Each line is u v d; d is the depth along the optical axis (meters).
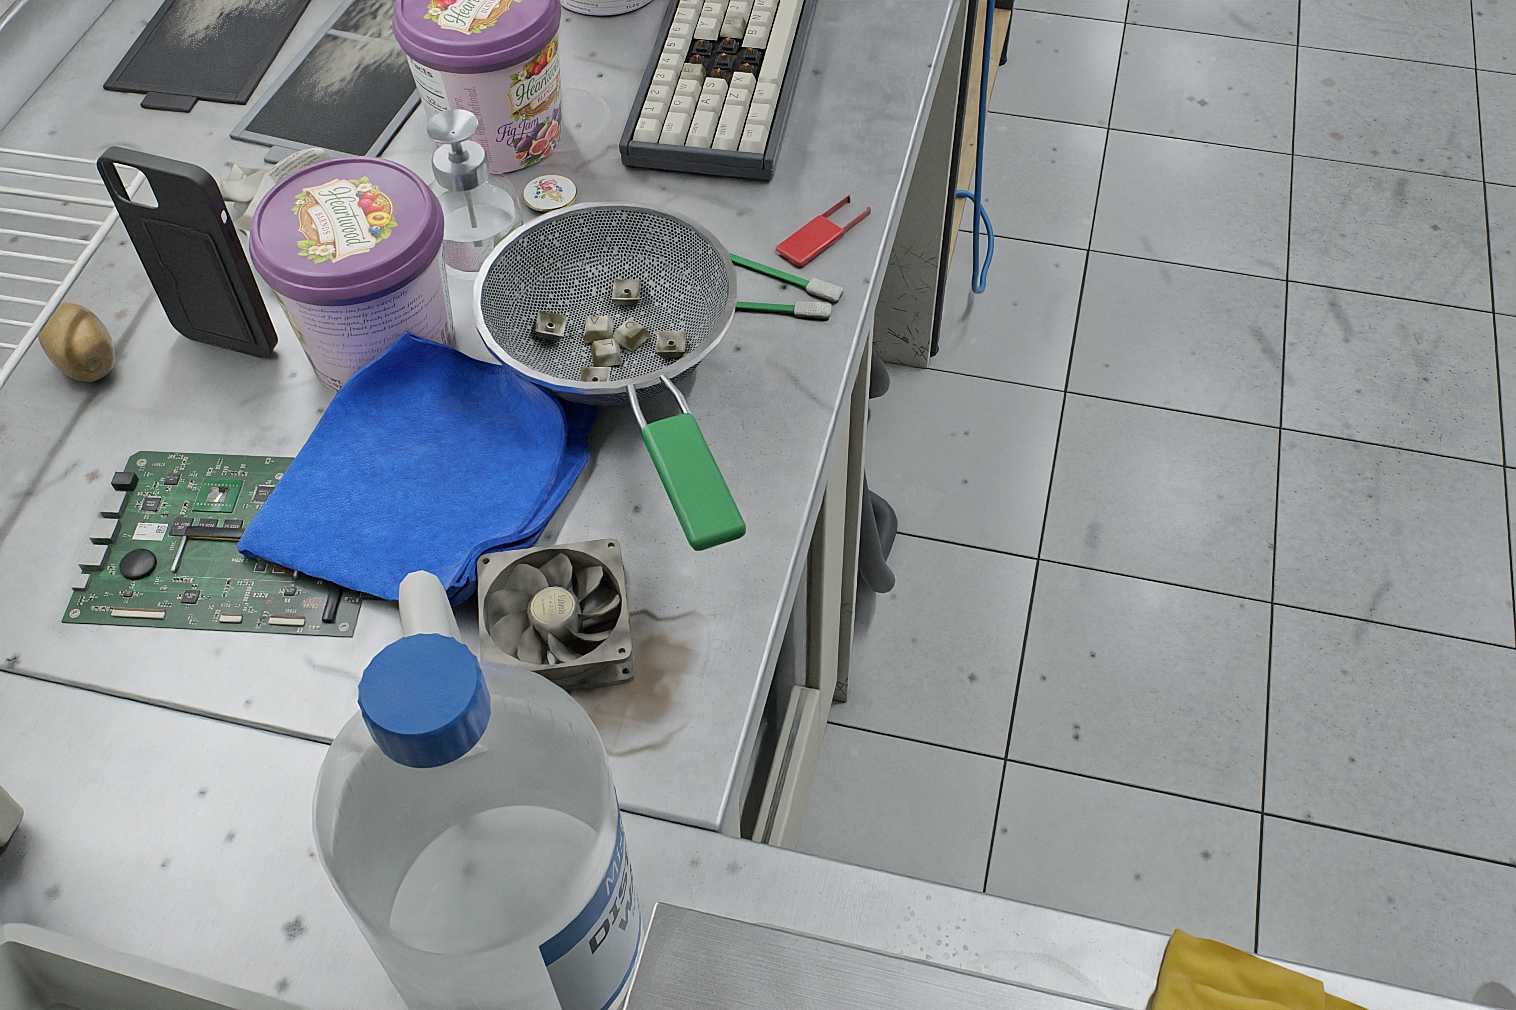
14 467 0.906
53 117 1.111
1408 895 1.659
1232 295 2.231
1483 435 2.059
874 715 1.810
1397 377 2.126
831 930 0.721
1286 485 2.012
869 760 1.773
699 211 1.035
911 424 2.088
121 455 0.911
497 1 1.000
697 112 1.056
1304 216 2.333
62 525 0.879
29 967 0.690
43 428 0.925
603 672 0.806
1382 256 2.276
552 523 0.873
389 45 1.150
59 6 1.138
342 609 0.838
